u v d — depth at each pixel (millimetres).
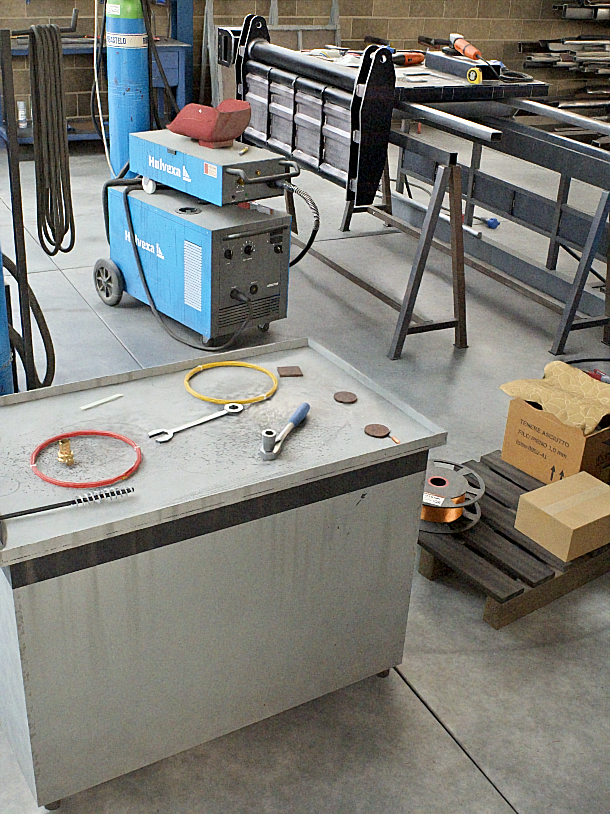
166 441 2213
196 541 2054
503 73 4992
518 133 4848
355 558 2342
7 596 1925
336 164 4730
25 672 1956
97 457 2139
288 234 4456
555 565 2941
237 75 5485
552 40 9592
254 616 2242
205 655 2211
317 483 2167
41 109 2733
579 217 5082
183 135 4419
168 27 7943
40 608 1912
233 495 2012
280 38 8196
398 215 6588
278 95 5141
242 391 2466
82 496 1996
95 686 2074
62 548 1841
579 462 3203
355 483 2231
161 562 2027
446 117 4248
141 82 4665
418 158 6286
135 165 4576
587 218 5014
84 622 1985
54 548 1832
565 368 3554
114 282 4786
